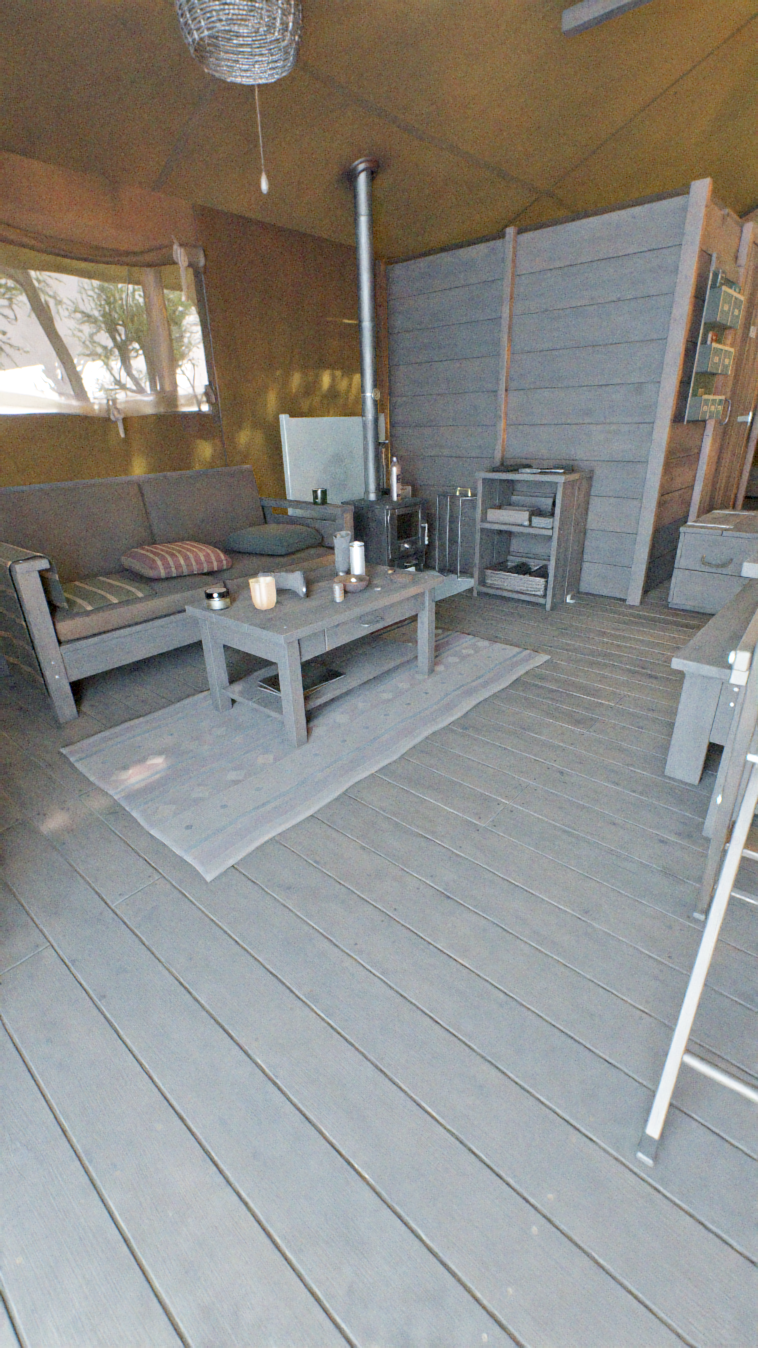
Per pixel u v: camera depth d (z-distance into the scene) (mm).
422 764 1925
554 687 2442
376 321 4035
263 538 2947
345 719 2214
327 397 3885
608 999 1136
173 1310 751
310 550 3111
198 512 3127
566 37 2667
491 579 3612
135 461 3039
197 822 1660
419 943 1269
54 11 1900
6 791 1840
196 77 2296
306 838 1598
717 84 3372
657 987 1158
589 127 3362
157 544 3010
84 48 2045
